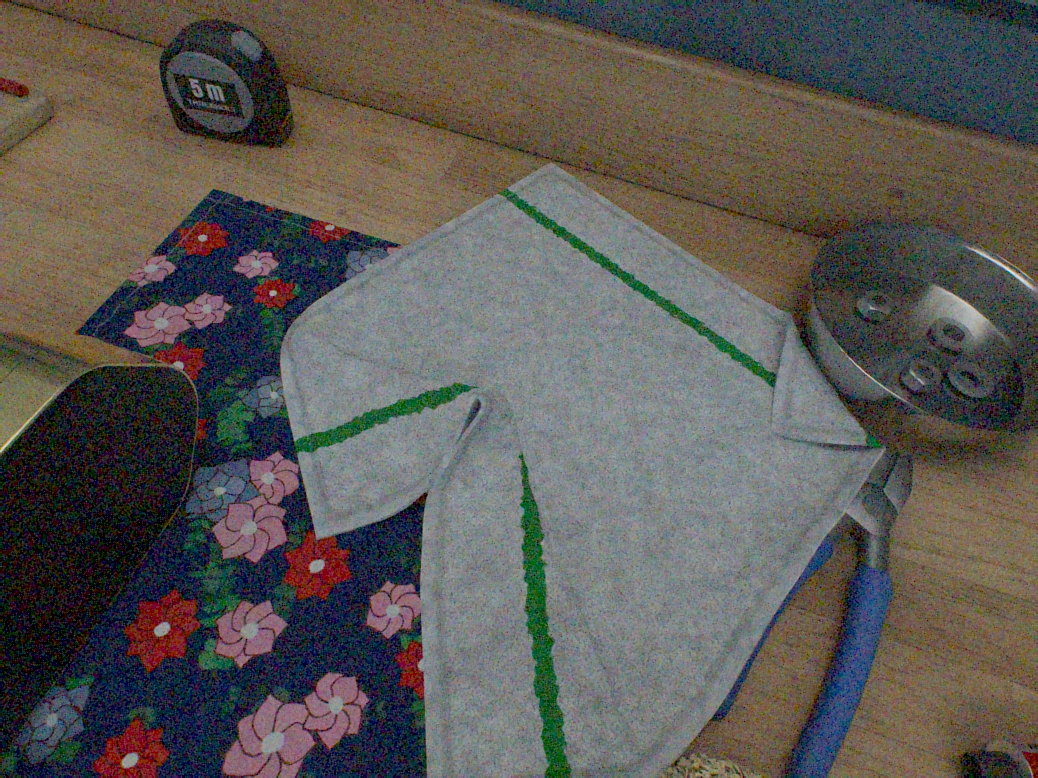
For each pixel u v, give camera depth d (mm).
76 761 234
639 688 261
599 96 415
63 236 377
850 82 382
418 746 248
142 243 380
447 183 438
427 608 272
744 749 260
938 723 273
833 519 303
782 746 262
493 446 312
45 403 199
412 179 437
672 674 263
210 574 276
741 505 319
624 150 439
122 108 448
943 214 406
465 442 292
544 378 349
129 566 265
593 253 411
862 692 267
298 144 446
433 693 256
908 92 376
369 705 254
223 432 315
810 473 333
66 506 219
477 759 245
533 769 246
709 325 386
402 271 384
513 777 243
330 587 278
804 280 420
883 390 321
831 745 252
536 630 263
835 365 346
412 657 265
